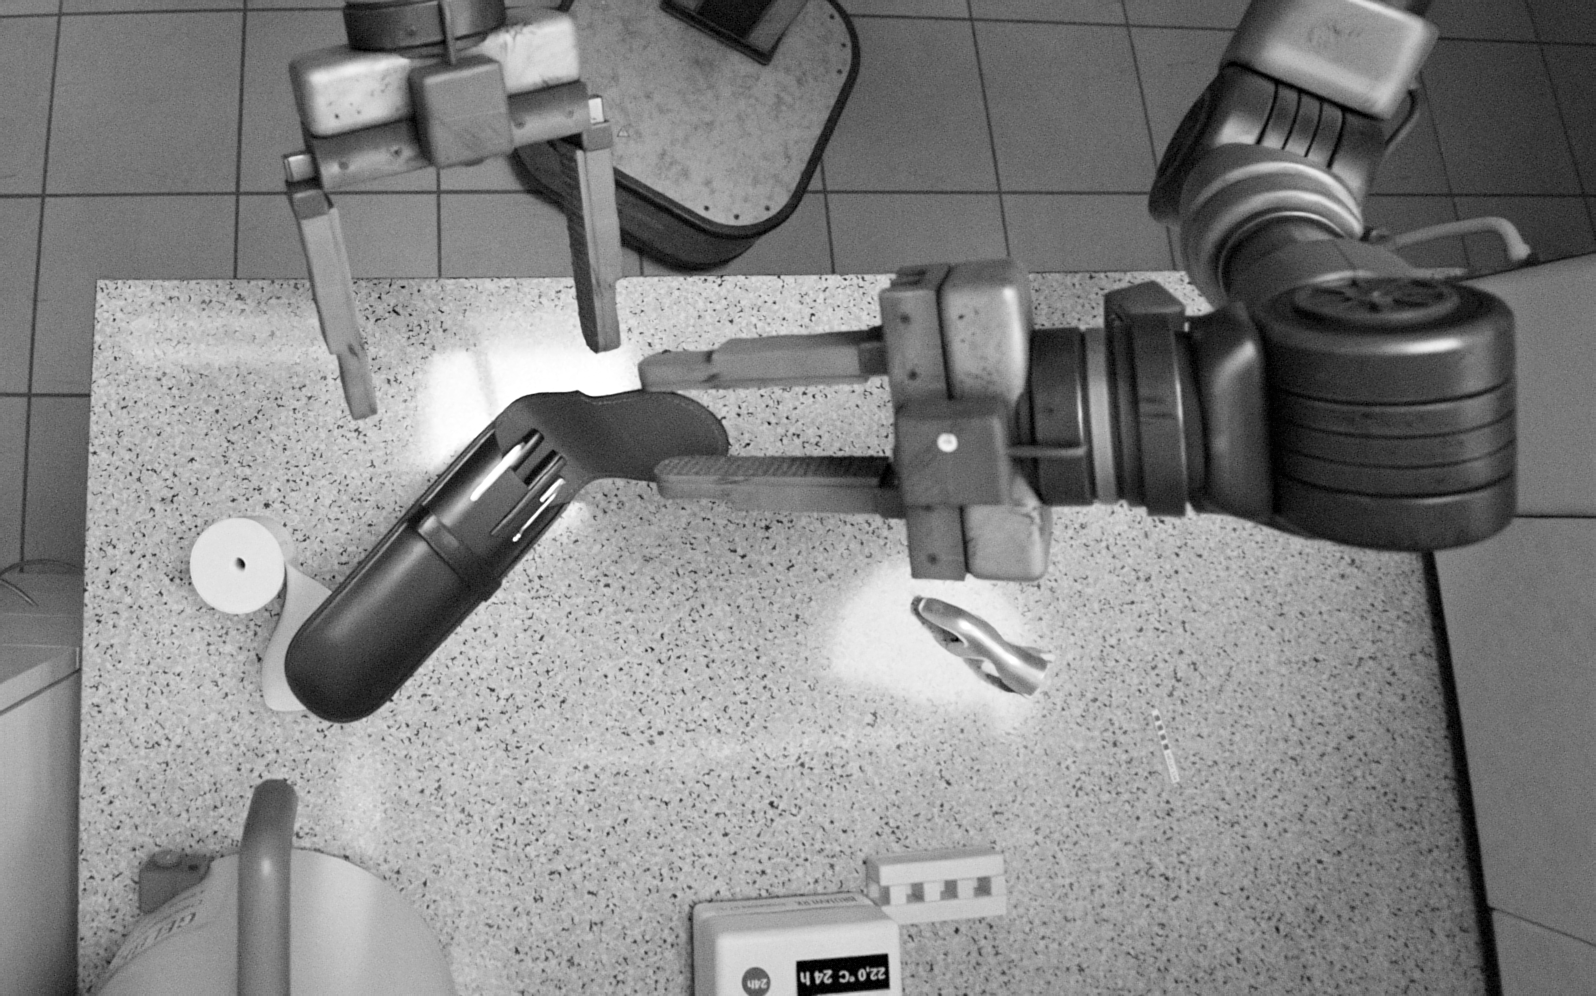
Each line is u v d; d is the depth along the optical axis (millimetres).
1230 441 294
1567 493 580
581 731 659
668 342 721
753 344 406
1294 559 688
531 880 636
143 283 725
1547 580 590
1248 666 670
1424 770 652
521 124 400
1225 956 623
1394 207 1705
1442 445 254
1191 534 692
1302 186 418
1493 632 624
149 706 659
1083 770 653
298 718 659
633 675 668
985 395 336
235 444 700
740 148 1430
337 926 522
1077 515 695
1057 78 1750
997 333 330
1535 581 598
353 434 703
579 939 627
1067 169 1710
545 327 722
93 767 648
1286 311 293
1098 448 311
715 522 692
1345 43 479
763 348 396
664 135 1433
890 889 616
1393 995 616
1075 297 732
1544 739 586
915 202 1691
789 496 397
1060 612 679
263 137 1700
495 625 675
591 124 408
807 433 707
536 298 727
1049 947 626
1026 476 330
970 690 666
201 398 707
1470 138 1742
